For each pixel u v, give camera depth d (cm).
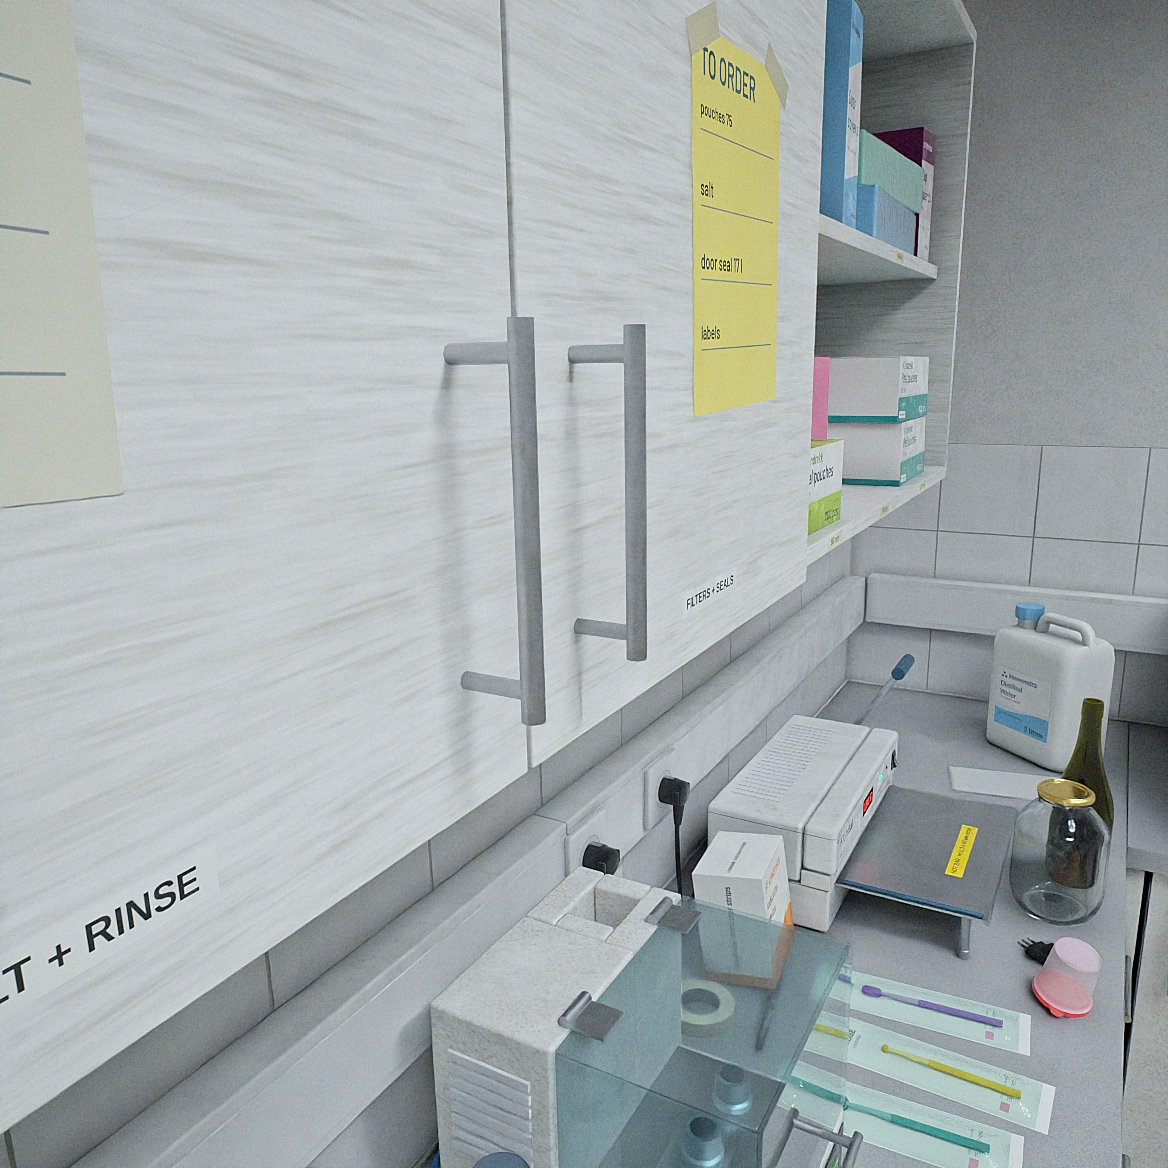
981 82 192.5
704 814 155.1
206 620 26.7
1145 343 188.0
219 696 27.3
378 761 33.7
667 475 52.8
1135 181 183.3
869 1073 104.3
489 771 40.0
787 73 63.3
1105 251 188.1
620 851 117.0
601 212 43.6
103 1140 62.2
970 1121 97.4
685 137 50.6
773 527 70.1
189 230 25.0
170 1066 66.3
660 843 140.0
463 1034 76.3
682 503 55.0
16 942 22.8
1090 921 131.6
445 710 36.9
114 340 23.4
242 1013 71.7
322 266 29.1
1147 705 200.9
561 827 103.2
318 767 31.1
